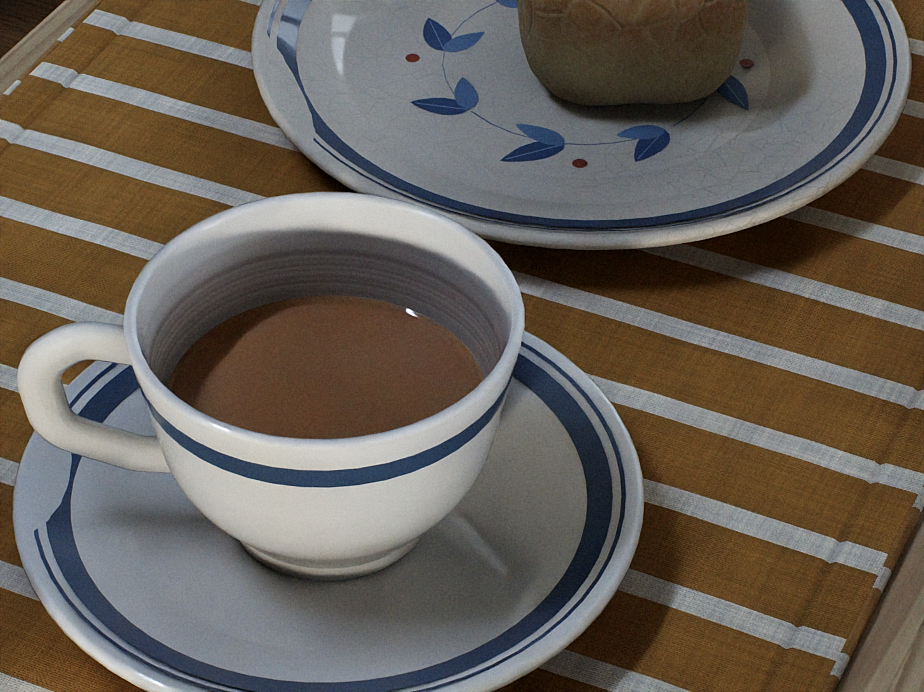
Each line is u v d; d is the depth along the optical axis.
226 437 0.573
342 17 0.793
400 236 0.634
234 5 0.817
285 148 0.762
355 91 0.767
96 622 0.603
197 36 0.804
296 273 0.642
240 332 0.636
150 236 0.732
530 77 0.776
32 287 0.716
